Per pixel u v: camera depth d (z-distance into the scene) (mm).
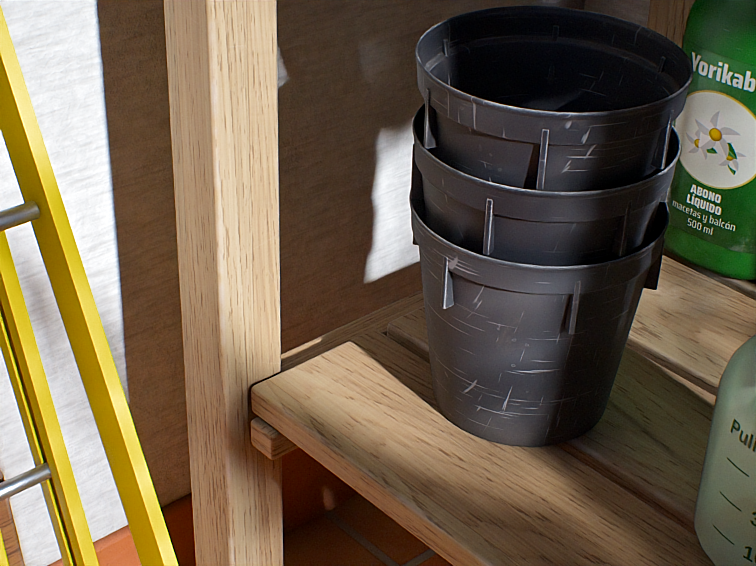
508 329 660
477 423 708
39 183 530
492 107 598
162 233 842
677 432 723
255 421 752
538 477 689
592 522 661
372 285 998
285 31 841
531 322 654
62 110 756
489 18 696
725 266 853
